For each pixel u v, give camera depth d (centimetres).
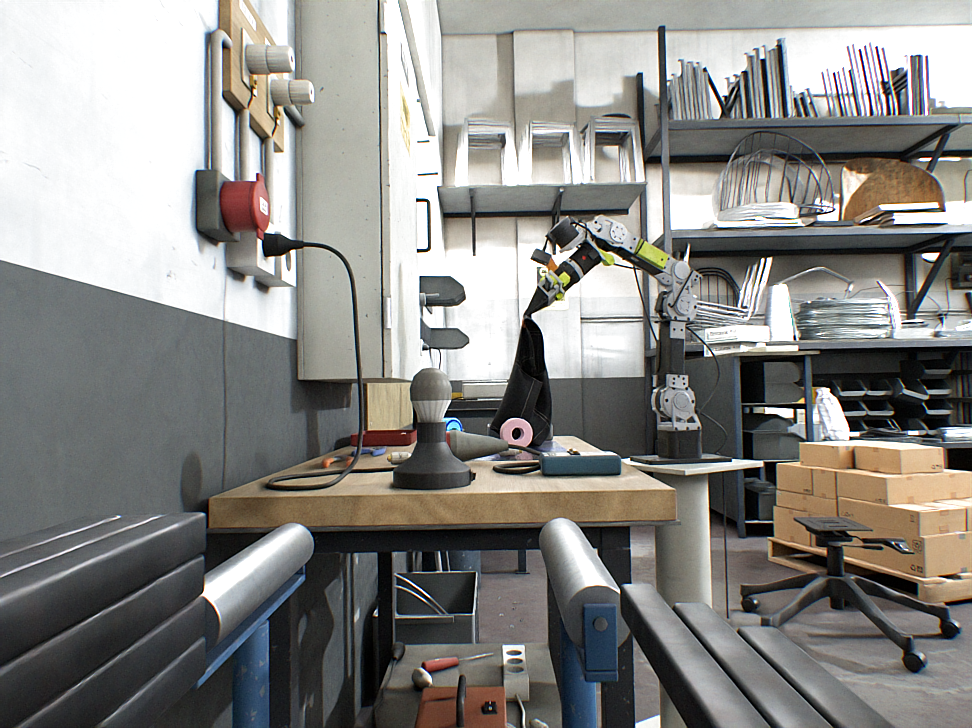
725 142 585.1
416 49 351.9
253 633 62.9
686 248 552.6
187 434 88.5
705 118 544.9
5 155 55.9
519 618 274.2
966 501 299.7
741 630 34.3
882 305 551.5
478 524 89.3
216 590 52.9
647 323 610.6
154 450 79.7
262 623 64.2
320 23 142.3
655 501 89.4
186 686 32.6
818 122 537.4
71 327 64.3
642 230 614.0
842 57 625.9
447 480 93.7
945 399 583.3
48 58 61.7
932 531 282.3
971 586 282.3
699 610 37.3
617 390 614.3
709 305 608.2
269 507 89.6
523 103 619.1
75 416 64.7
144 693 28.7
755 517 424.6
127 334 74.3
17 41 57.6
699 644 32.4
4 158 55.8
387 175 140.9
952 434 527.9
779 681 28.1
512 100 625.4
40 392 59.7
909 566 284.6
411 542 94.3
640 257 165.4
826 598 292.7
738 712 25.5
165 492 82.2
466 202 578.4
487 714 108.2
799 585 262.2
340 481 104.0
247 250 103.1
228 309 103.2
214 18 99.9
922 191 570.3
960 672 215.2
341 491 93.2
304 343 139.6
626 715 93.2
